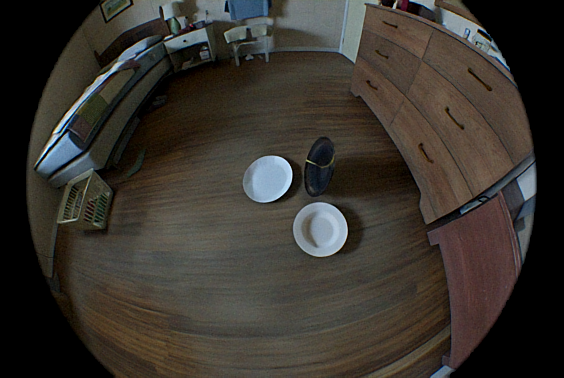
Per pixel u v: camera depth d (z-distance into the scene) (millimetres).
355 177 840
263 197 789
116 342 324
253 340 475
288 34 1687
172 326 473
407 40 484
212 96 1306
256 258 658
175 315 505
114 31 818
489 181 279
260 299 570
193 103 1278
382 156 909
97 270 543
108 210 756
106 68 989
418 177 707
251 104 1191
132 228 712
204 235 709
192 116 1171
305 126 1040
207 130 1065
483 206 309
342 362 396
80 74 782
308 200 785
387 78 766
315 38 1755
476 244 324
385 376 303
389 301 518
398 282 556
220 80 1476
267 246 686
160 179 875
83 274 497
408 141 744
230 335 482
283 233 711
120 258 614
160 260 636
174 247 674
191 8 1090
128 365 257
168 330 458
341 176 845
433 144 566
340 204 768
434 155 572
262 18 1442
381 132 1017
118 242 661
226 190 825
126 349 323
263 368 400
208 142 1003
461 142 399
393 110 809
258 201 761
